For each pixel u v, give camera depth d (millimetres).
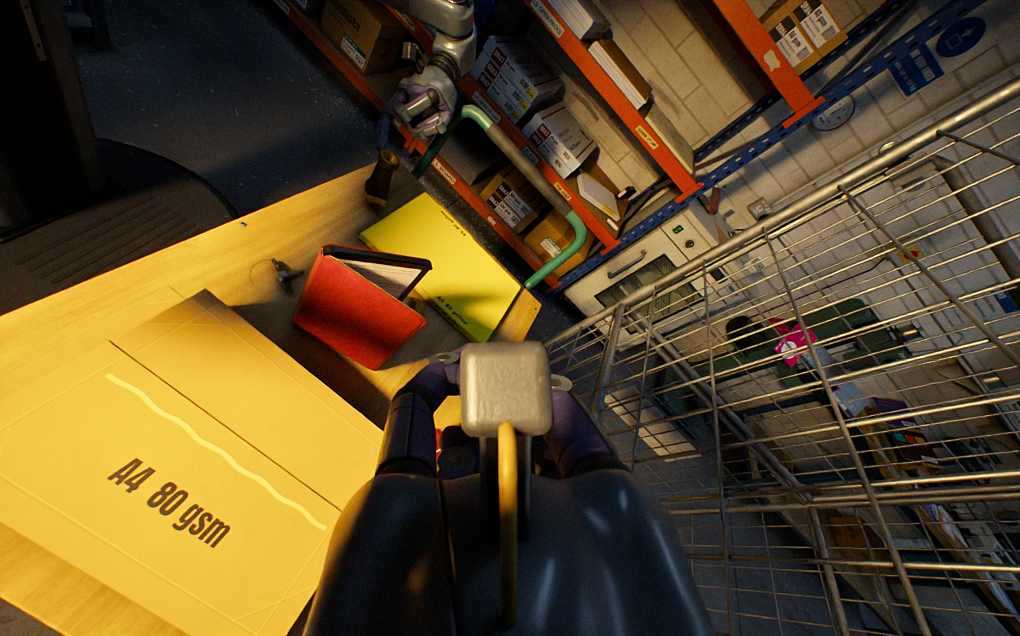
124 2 1402
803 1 1137
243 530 316
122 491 284
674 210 1610
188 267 433
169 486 300
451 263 692
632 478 108
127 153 919
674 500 348
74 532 261
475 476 108
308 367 463
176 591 277
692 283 1823
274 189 1422
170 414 321
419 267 429
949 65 1453
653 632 82
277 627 301
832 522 2729
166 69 1379
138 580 269
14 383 311
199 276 435
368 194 631
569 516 95
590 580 81
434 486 108
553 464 184
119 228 835
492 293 724
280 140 1549
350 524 100
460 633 70
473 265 729
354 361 503
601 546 91
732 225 2117
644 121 1459
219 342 370
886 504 795
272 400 375
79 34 1241
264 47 1746
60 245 759
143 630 293
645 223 1695
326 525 353
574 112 2105
